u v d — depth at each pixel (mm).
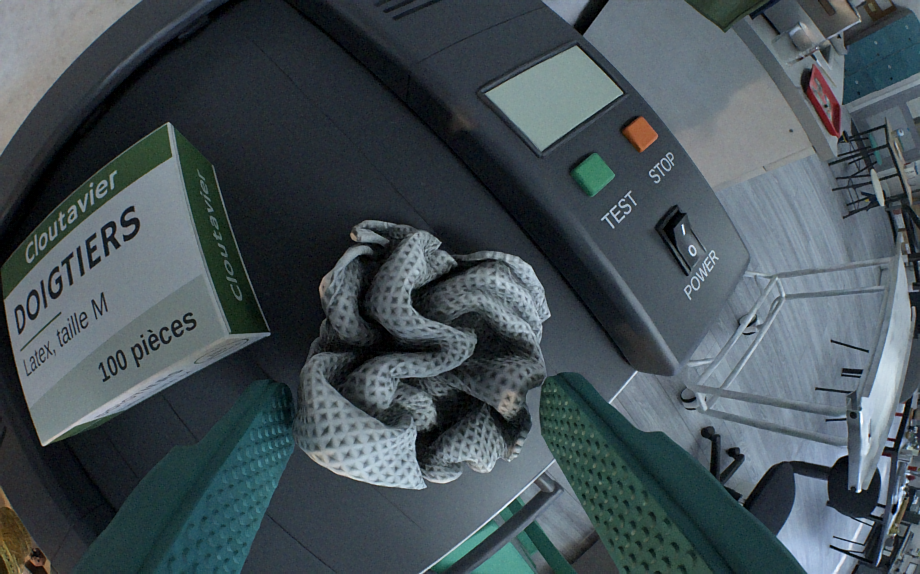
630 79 756
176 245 87
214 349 95
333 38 136
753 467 1437
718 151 699
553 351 148
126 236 83
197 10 99
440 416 130
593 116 121
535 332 132
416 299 130
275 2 131
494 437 116
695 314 127
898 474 883
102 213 81
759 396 766
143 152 84
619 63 741
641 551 53
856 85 1619
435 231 140
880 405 431
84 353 79
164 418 119
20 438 76
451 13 115
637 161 125
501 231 146
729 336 1401
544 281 148
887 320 425
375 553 132
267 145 130
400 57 113
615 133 124
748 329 1337
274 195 131
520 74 118
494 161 122
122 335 82
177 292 87
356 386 100
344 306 101
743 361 1085
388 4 111
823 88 437
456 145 133
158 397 118
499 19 118
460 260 128
